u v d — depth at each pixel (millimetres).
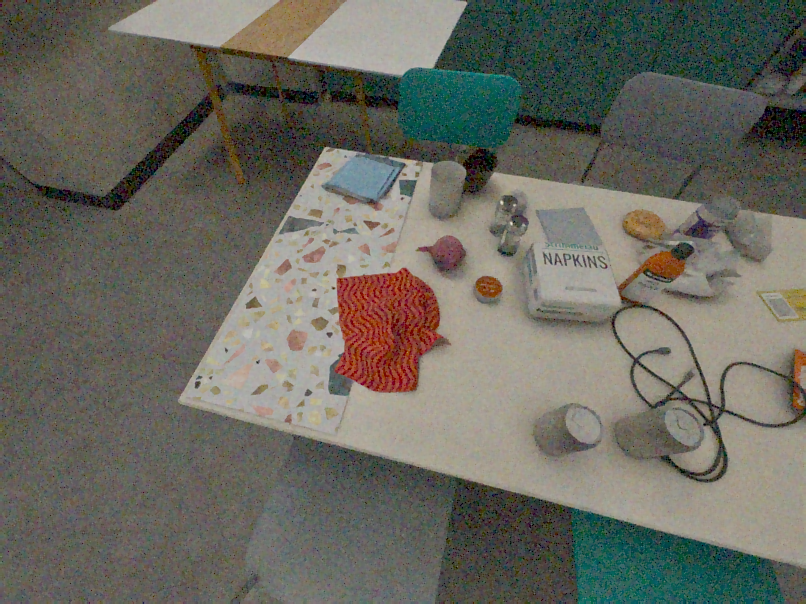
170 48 1995
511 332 666
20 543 1085
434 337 630
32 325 1500
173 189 1971
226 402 590
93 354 1428
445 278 734
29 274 1648
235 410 586
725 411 581
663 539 726
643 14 1673
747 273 742
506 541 1089
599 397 598
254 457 1218
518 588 1027
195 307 1550
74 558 1065
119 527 1108
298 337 656
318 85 2387
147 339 1465
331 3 1485
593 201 862
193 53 2156
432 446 556
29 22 1372
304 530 734
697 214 718
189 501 1146
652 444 483
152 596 1017
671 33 1708
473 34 1908
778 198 1934
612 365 630
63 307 1549
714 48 1719
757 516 505
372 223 816
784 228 813
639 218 804
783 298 706
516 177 910
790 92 1951
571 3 1700
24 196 1939
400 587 684
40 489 1165
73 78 1556
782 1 1529
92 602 1010
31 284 1616
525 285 725
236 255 1711
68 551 1074
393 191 876
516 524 1113
